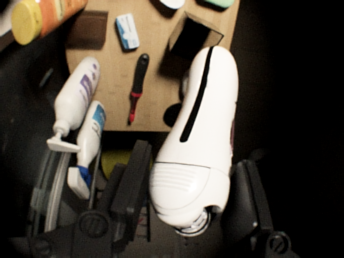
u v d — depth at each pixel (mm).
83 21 316
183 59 436
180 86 494
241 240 59
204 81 111
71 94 302
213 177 69
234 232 67
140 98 516
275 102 1609
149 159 82
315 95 1547
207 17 358
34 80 736
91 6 315
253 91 1511
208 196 66
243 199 70
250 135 1945
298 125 1883
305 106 1660
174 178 66
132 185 61
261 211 58
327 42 1087
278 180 2170
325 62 1243
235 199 78
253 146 2102
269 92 1521
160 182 68
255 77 1405
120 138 1863
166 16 354
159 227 1719
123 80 469
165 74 465
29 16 138
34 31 156
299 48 1178
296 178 2185
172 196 63
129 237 65
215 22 367
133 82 476
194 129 82
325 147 1670
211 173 69
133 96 501
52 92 800
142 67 417
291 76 1388
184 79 454
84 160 400
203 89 105
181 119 92
